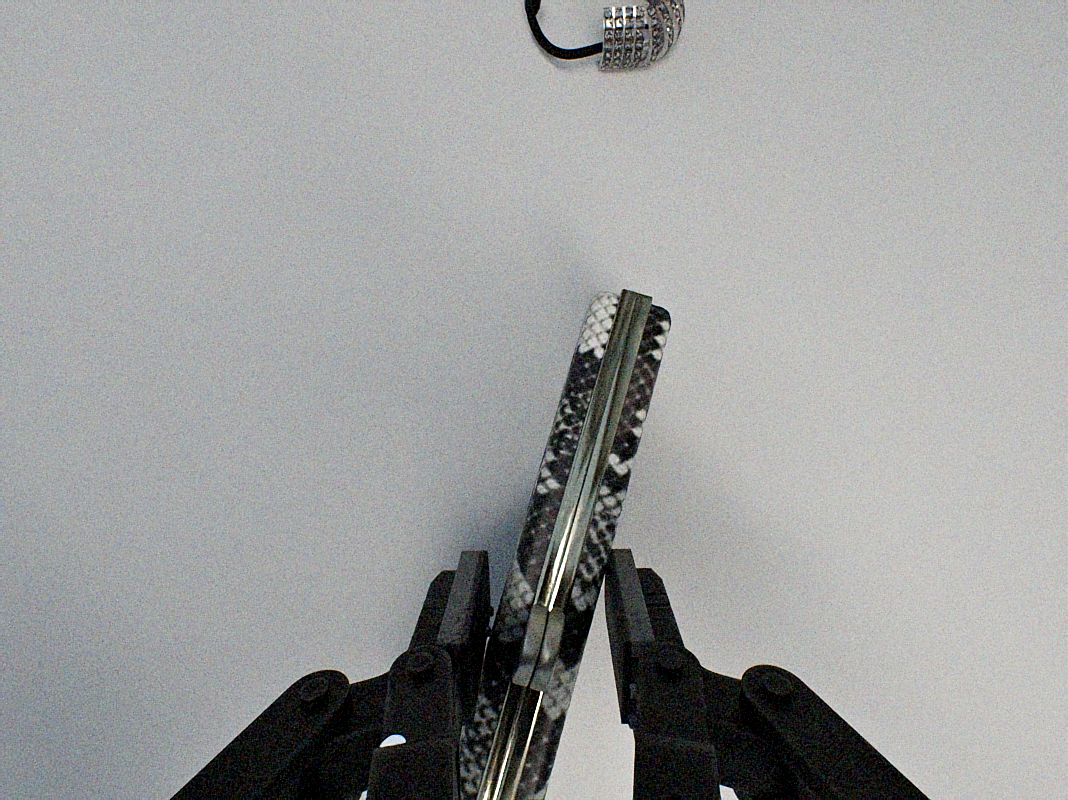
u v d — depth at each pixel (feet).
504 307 0.800
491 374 0.782
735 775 0.315
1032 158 0.851
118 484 0.750
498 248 0.816
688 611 0.729
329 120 0.850
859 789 0.255
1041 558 0.746
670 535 0.746
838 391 0.783
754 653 0.721
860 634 0.726
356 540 0.741
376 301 0.800
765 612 0.730
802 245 0.822
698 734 0.285
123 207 0.821
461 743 0.417
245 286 0.802
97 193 0.825
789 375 0.787
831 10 0.893
